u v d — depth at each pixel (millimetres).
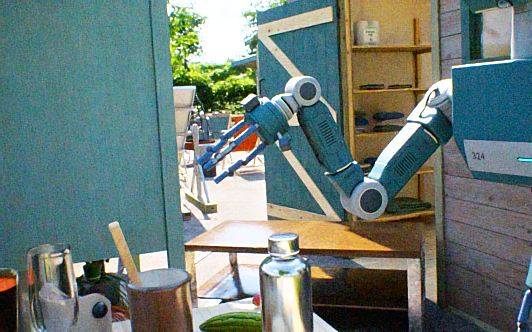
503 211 2484
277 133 1238
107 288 2110
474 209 2667
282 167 4476
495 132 1196
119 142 1458
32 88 1372
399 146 1352
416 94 5082
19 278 1941
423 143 1362
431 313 2894
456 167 2769
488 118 1210
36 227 1400
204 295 2886
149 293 814
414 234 2821
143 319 823
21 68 1360
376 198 1328
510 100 1153
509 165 1183
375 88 4555
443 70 2801
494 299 2586
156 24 1456
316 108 1275
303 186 4266
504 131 1174
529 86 1109
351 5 4797
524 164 1147
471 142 1259
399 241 2700
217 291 2938
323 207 4066
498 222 2519
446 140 1366
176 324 832
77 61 1406
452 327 2704
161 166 1504
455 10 2696
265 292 733
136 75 1461
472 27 2588
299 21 4080
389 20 4943
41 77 1378
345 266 3794
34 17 1362
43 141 1391
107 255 1469
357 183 1327
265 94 4575
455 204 2799
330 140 1296
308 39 4036
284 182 4474
